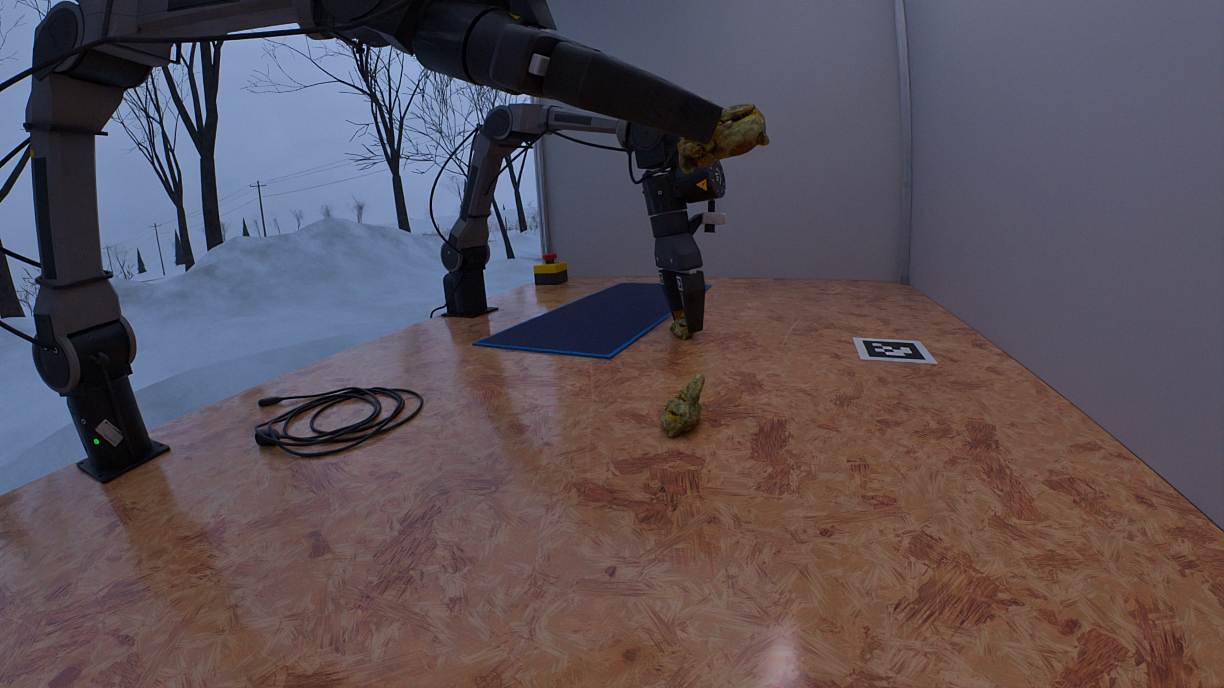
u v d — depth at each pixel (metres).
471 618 0.200
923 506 0.249
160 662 0.146
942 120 0.689
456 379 0.540
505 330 0.746
